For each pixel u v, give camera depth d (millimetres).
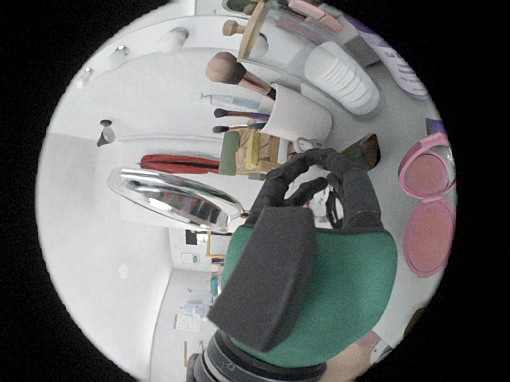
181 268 4009
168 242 3577
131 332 589
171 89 295
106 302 493
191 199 73
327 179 125
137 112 401
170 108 442
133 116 429
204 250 4079
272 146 292
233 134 698
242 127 165
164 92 303
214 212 88
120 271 1039
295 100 117
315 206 155
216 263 3944
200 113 528
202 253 4085
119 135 673
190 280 3591
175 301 2531
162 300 2335
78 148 349
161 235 3010
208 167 1070
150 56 105
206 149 1046
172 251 3805
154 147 915
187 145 996
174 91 312
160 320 1696
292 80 240
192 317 2182
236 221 1238
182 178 59
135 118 461
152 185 59
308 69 70
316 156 100
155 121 568
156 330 1339
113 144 915
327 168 91
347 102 77
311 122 132
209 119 606
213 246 4127
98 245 729
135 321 872
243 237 56
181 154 999
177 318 1985
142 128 644
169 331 1491
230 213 1208
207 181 1102
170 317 1929
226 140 697
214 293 1875
